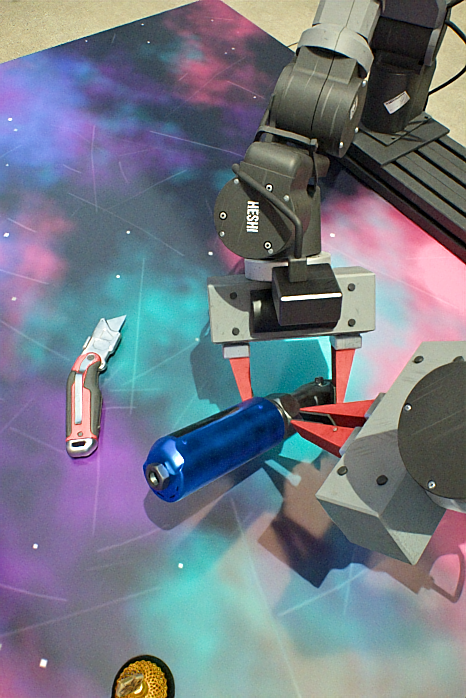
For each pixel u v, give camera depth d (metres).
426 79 0.722
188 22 1.005
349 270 0.472
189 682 0.434
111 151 0.797
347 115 0.394
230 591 0.472
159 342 0.613
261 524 0.503
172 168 0.778
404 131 0.750
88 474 0.527
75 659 0.442
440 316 0.639
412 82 0.691
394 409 0.345
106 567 0.481
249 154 0.374
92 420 0.538
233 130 0.828
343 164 0.783
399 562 0.487
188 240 0.701
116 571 0.479
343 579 0.478
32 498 0.514
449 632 0.456
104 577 0.476
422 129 0.759
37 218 0.719
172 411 0.566
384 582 0.477
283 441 0.549
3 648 0.445
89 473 0.528
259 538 0.496
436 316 0.639
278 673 0.438
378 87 0.703
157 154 0.795
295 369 0.596
